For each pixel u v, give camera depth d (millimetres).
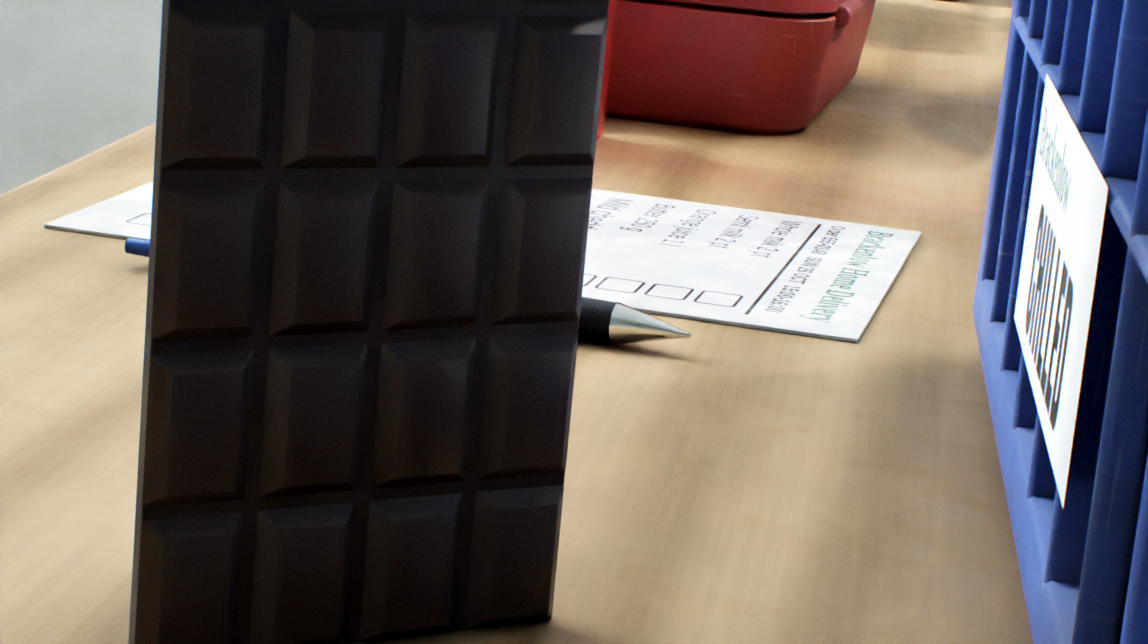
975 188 835
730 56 895
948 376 582
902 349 604
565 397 390
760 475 491
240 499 370
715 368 570
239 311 359
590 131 381
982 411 554
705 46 896
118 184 716
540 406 389
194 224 353
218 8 350
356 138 362
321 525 375
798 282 662
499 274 382
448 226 373
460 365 380
